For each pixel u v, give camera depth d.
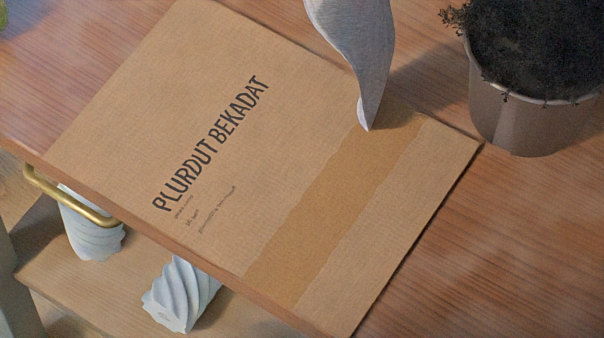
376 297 1.061
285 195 1.105
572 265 1.078
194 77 1.164
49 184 1.202
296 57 1.175
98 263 1.682
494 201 1.108
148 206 1.101
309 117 1.144
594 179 1.118
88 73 1.172
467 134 1.140
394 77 1.169
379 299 1.064
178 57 1.175
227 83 1.161
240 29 1.190
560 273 1.075
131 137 1.134
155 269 1.678
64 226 1.709
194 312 1.600
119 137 1.134
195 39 1.184
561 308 1.060
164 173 1.116
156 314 1.617
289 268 1.072
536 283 1.071
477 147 1.129
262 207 1.100
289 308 1.056
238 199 1.103
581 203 1.107
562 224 1.097
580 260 1.081
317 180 1.112
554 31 1.018
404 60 1.178
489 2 0.991
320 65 1.171
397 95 1.160
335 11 0.941
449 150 1.127
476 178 1.119
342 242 1.084
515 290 1.067
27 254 1.689
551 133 1.091
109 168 1.119
